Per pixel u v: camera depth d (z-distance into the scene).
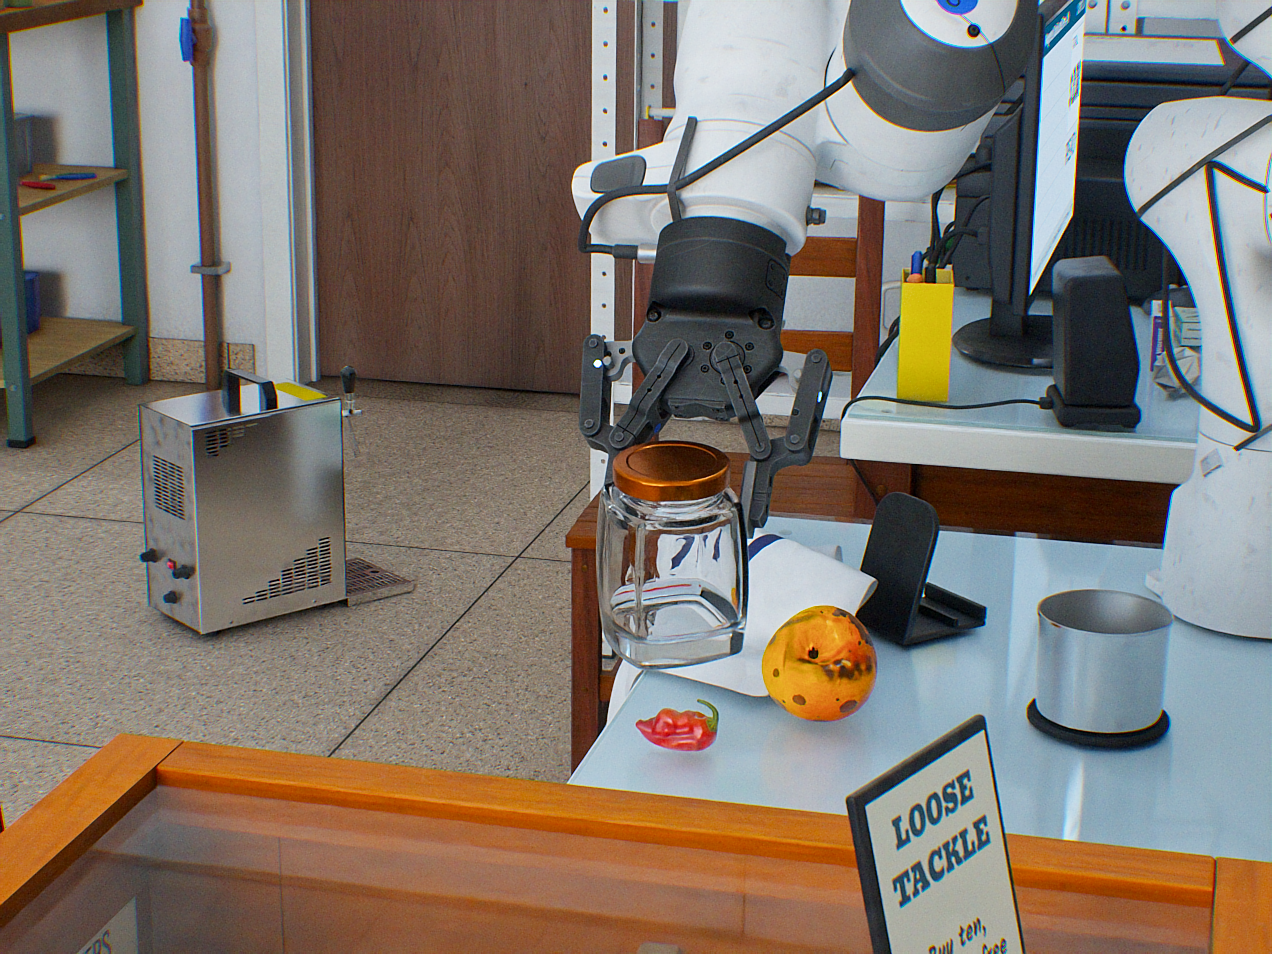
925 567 1.739
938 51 1.240
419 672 3.762
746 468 1.265
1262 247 1.732
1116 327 2.299
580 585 3.021
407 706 3.625
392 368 5.502
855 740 1.592
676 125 1.323
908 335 2.408
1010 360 2.560
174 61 5.306
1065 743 1.590
